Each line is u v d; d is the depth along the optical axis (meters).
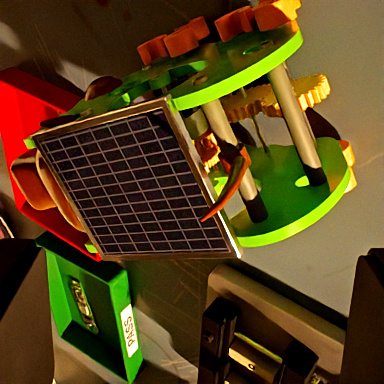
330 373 0.270
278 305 0.273
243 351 0.297
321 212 0.164
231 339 0.298
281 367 0.278
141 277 0.366
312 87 0.187
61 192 0.201
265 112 0.194
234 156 0.159
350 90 0.202
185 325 0.360
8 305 0.073
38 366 0.089
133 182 0.174
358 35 0.190
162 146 0.159
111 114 0.162
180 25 0.239
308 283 0.266
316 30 0.199
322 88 0.185
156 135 0.157
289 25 0.175
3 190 0.437
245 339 0.292
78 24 0.281
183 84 0.163
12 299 0.074
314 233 0.248
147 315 0.386
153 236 0.184
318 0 0.193
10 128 0.357
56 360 0.555
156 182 0.168
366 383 0.085
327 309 0.267
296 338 0.274
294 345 0.274
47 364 0.095
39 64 0.321
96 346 0.453
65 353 0.529
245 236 0.165
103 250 0.204
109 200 0.186
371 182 0.216
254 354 0.296
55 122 0.190
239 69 0.148
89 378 0.520
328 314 0.268
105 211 0.190
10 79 0.324
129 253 0.196
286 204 0.173
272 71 0.161
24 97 0.345
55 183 0.200
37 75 0.328
